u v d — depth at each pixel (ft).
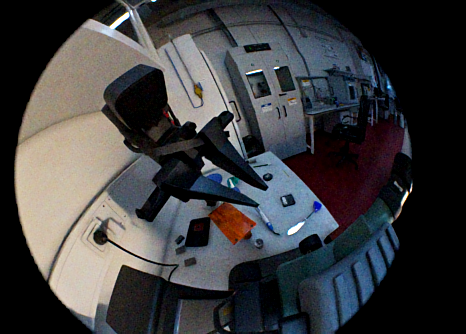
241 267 0.501
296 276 0.203
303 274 0.195
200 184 0.315
